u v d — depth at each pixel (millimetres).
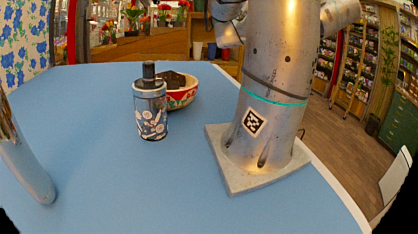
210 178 213
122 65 861
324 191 126
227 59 2012
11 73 303
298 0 130
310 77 163
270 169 194
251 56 199
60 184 118
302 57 151
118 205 135
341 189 106
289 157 206
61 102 369
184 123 367
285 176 190
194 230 117
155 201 160
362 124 1175
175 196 174
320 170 181
